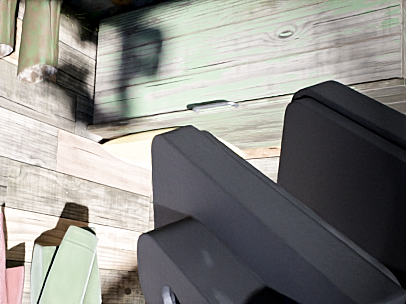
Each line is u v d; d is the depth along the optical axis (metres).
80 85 1.981
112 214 2.105
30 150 1.779
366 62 1.449
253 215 0.064
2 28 1.465
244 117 1.697
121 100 1.911
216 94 1.697
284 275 0.062
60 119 1.895
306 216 0.063
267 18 1.630
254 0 1.662
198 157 0.074
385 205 0.076
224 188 0.068
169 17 1.837
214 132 1.878
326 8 1.530
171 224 0.078
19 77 1.671
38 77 1.693
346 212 0.084
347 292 0.054
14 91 1.735
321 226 0.061
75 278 1.629
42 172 1.822
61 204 1.888
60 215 1.882
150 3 1.961
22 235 1.745
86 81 2.008
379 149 0.074
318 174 0.087
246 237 0.067
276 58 1.597
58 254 1.623
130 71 1.904
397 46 1.409
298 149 0.089
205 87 1.723
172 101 1.788
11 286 1.523
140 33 1.900
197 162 0.073
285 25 1.594
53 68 1.656
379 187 0.076
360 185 0.080
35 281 1.709
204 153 0.075
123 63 1.927
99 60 1.993
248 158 2.073
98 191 2.044
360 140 0.077
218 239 0.073
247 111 1.638
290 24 1.585
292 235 0.061
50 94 1.860
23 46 1.634
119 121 1.879
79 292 1.633
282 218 0.063
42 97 1.830
